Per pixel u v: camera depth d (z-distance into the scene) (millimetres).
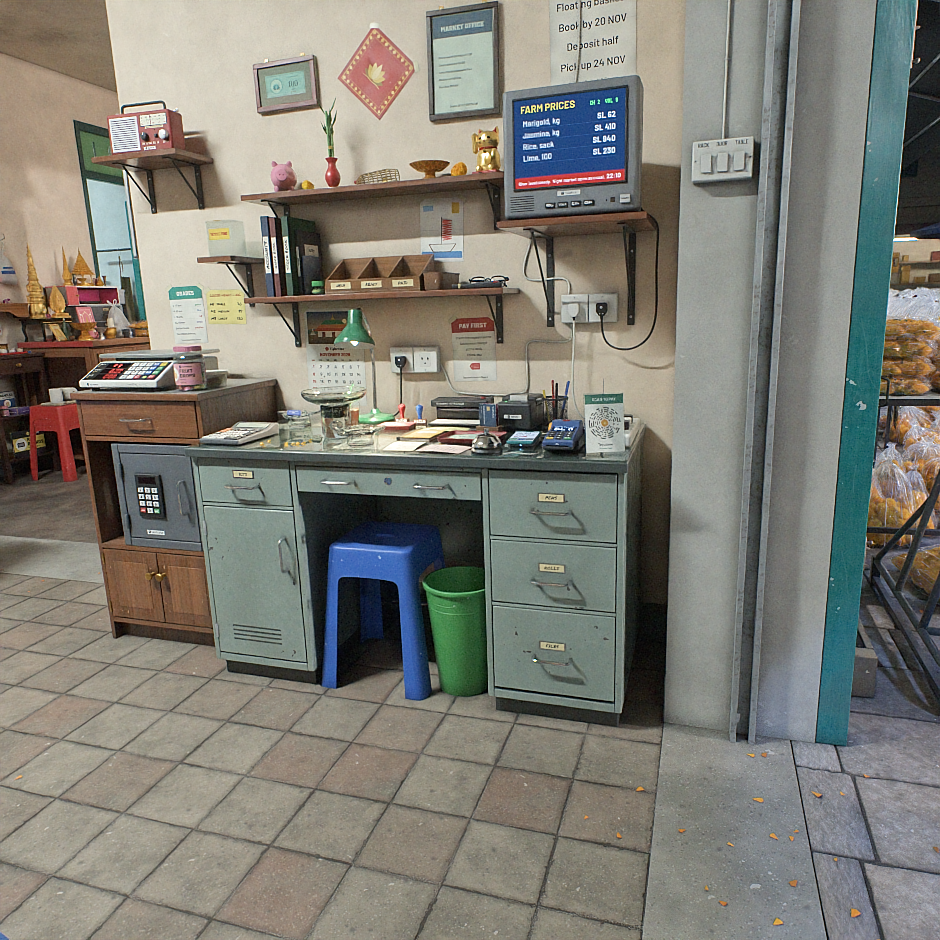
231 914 1416
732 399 1765
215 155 2572
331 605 2208
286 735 2006
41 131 5653
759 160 1633
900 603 2462
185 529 2431
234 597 2255
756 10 1571
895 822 1602
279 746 1956
